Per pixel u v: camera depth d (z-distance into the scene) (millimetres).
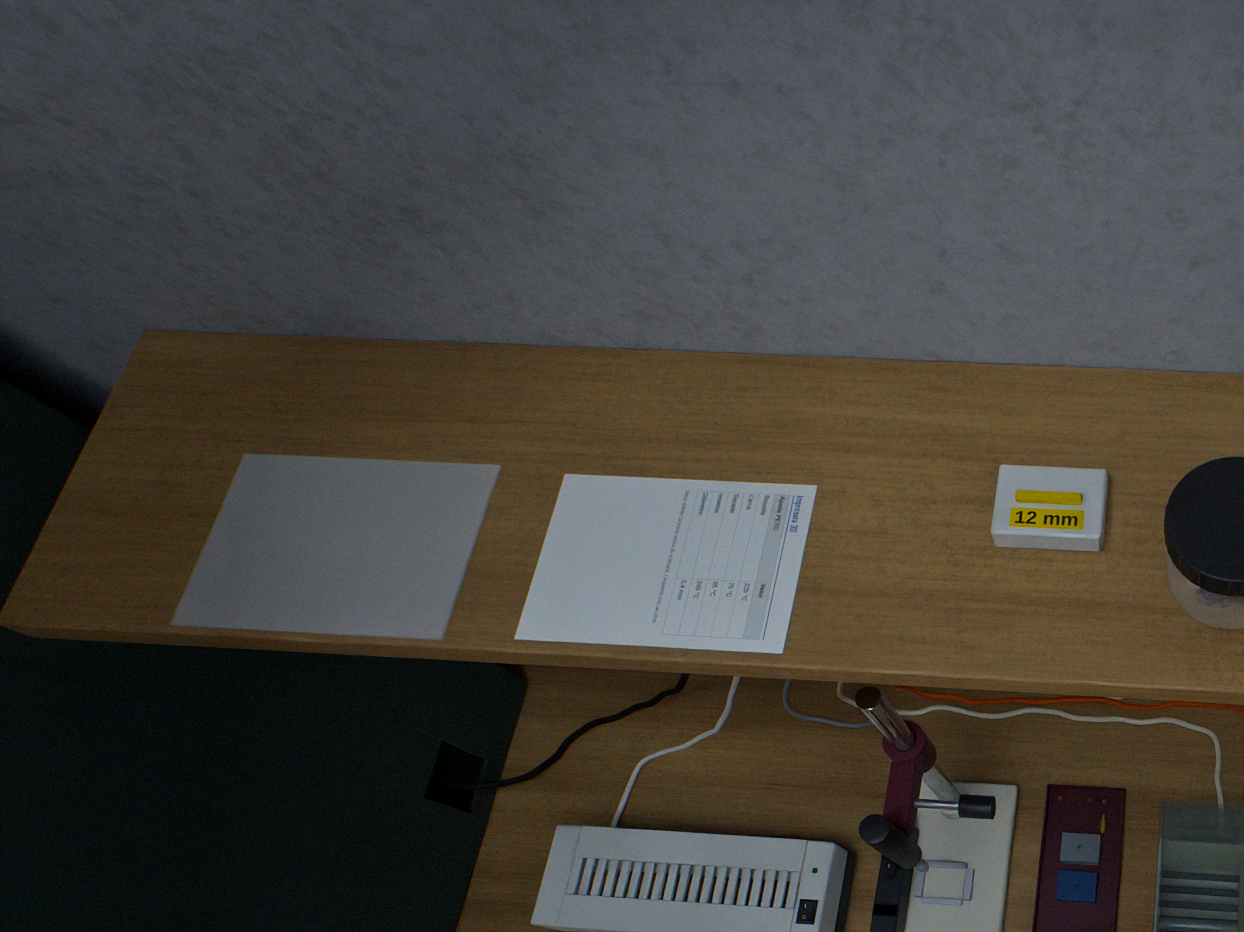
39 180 431
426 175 413
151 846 611
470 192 420
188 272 481
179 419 503
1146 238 418
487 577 467
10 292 504
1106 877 876
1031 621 452
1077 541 453
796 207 416
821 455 485
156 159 415
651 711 944
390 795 794
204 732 639
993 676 443
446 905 864
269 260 469
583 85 367
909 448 485
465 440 494
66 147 412
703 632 454
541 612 460
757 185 406
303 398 505
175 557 476
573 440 492
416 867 827
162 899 619
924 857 871
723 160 395
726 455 486
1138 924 864
